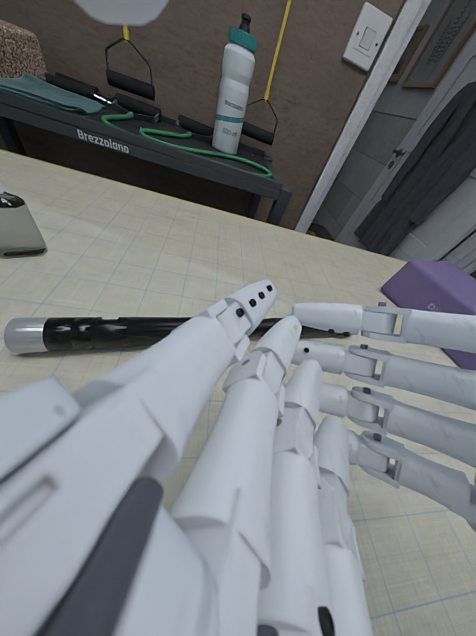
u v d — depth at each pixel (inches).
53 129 14.45
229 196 30.79
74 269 8.97
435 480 2.95
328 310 3.50
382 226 60.40
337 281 15.00
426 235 50.73
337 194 94.95
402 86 67.55
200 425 6.41
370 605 4.93
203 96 22.75
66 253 9.43
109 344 6.65
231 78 17.48
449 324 2.79
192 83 21.98
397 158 61.26
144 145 15.38
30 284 7.90
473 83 43.36
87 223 11.26
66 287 8.27
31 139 24.74
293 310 3.70
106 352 7.05
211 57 20.71
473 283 14.10
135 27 19.14
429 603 5.25
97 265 9.49
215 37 19.79
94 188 13.87
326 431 2.86
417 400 9.64
